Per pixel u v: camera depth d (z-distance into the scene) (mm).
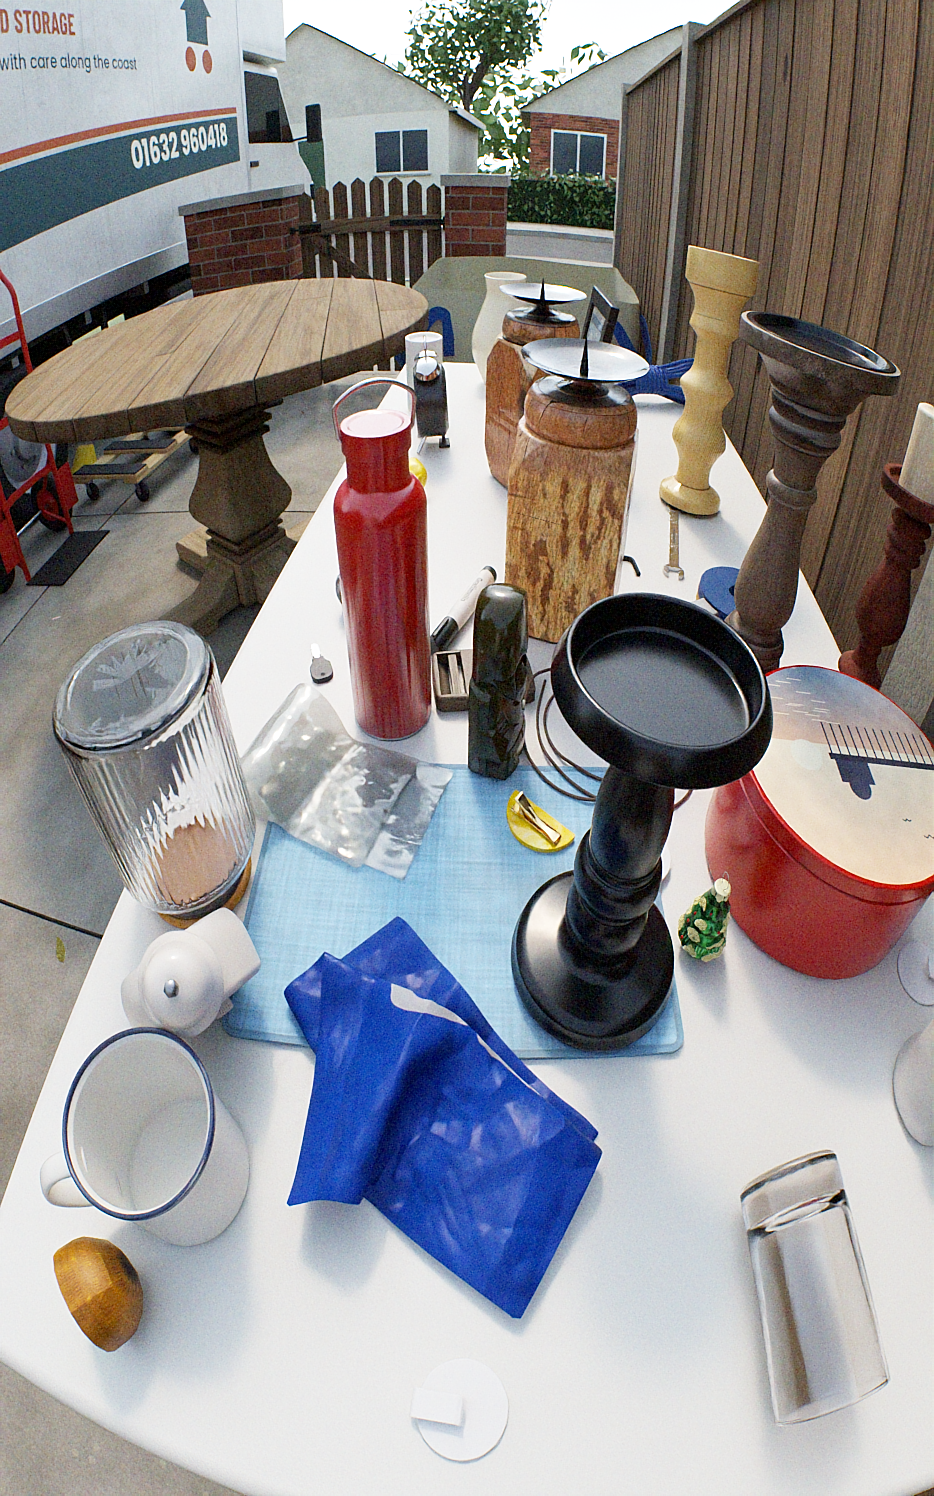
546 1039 366
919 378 546
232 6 3165
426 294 2120
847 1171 290
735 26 966
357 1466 210
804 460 403
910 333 553
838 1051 343
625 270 2839
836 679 439
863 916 331
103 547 2396
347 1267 281
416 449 968
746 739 227
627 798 287
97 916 1264
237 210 2981
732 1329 244
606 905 320
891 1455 172
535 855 458
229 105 3523
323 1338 255
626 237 2773
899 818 346
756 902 387
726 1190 297
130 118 2557
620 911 319
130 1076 302
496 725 479
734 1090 337
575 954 371
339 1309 266
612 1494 195
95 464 2655
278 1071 356
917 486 369
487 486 872
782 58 772
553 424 508
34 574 2294
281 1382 237
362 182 2960
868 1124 307
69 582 2225
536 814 470
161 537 2412
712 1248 276
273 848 464
